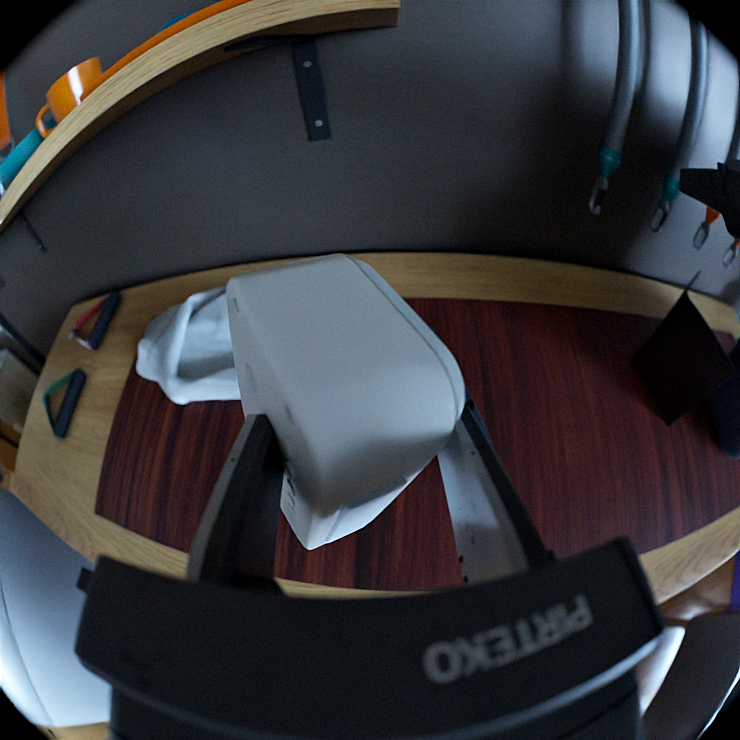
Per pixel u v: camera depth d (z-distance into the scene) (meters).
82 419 0.365
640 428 0.286
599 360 0.335
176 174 0.326
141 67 0.074
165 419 0.349
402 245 0.459
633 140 0.215
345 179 0.362
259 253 0.478
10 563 0.219
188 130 0.267
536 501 0.270
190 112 0.243
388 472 0.078
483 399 0.328
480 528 0.065
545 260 0.447
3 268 0.361
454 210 0.394
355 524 0.119
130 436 0.341
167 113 0.233
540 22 0.119
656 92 0.127
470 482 0.074
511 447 0.300
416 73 0.223
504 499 0.062
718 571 0.610
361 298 0.085
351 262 0.095
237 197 0.379
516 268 0.421
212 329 0.390
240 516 0.059
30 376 0.927
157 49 0.067
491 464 0.073
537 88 0.207
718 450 0.243
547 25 0.120
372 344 0.076
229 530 0.054
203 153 0.305
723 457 0.235
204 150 0.301
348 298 0.084
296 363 0.068
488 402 0.325
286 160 0.333
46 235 0.343
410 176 0.353
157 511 0.292
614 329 0.355
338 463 0.064
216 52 0.105
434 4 0.132
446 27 0.160
